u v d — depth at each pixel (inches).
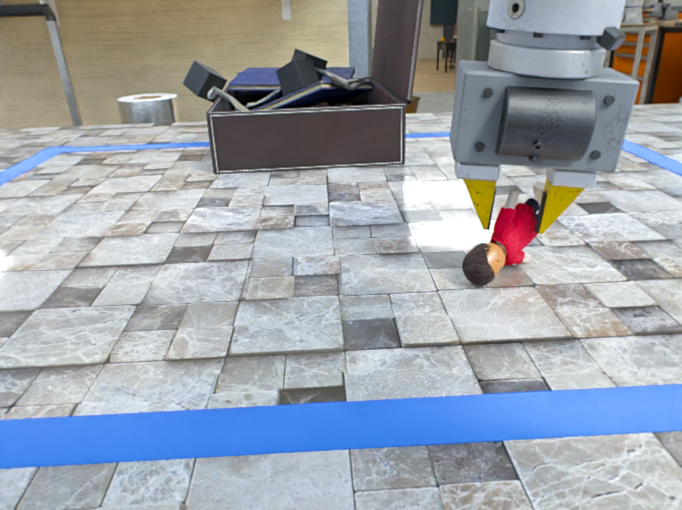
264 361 12.82
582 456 9.85
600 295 15.27
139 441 10.50
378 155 28.40
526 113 13.11
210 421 10.96
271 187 25.66
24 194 25.74
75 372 12.63
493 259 15.57
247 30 64.28
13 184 27.38
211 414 11.15
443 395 11.51
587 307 14.68
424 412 11.03
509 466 9.68
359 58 72.03
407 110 212.37
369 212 22.09
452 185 25.15
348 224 20.91
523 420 10.74
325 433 10.56
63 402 11.65
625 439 10.20
